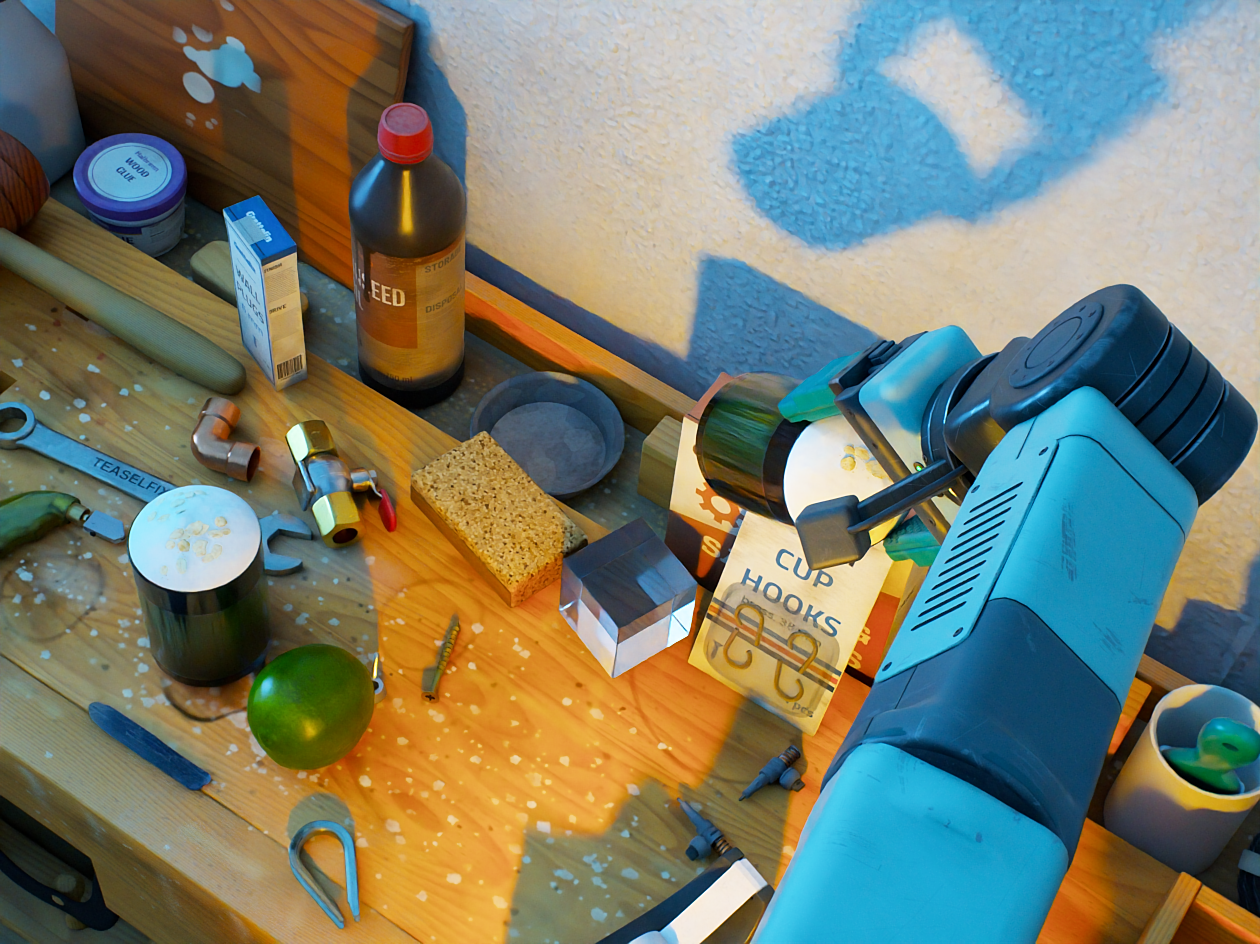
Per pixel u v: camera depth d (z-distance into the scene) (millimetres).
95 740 1188
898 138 1143
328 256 1462
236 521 1142
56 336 1367
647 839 1173
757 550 1188
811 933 556
